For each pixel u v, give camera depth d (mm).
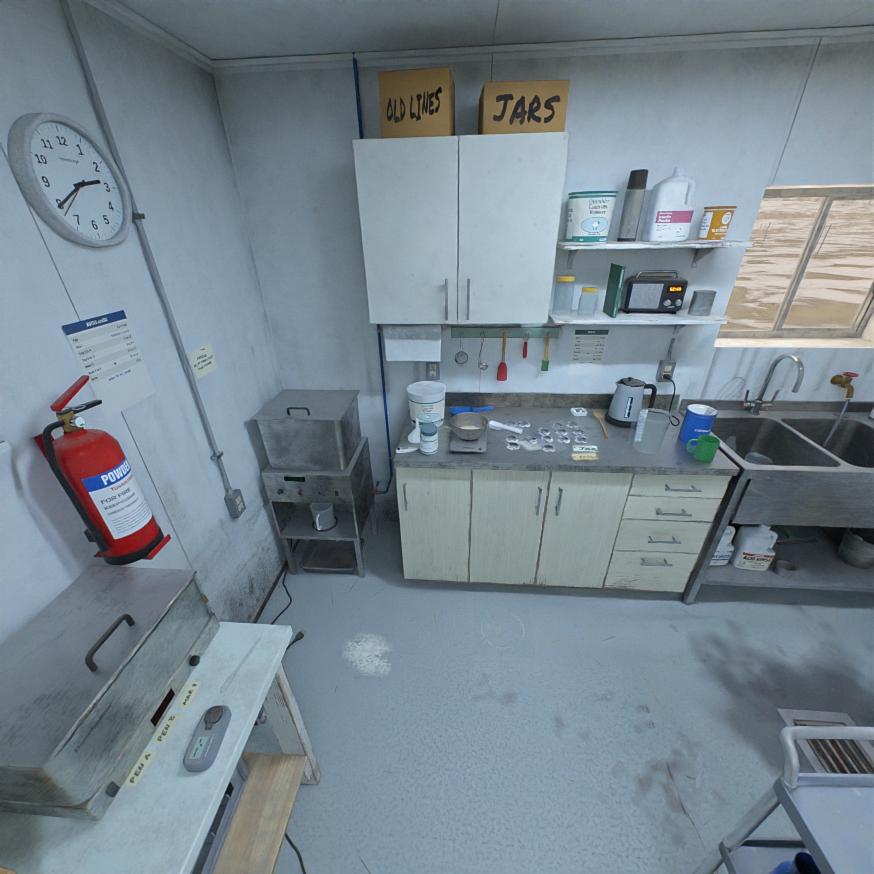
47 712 715
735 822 1373
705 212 1661
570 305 1995
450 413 2141
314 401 2047
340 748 1588
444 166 1492
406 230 1607
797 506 1759
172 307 1452
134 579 981
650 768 1512
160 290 1366
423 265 1667
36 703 729
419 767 1528
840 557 2138
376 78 1620
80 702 729
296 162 1783
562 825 1375
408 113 1465
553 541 1989
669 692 1752
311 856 1319
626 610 2121
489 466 1768
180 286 1490
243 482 1942
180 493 1512
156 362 1382
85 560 1138
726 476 1733
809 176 1672
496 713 1690
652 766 1518
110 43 1182
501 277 1667
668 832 1354
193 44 1478
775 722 1641
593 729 1631
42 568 1022
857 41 1467
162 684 898
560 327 2045
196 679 993
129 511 1087
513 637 1996
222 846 1162
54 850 725
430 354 1941
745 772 1496
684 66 1535
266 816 1229
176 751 858
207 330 1650
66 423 970
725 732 1613
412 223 1593
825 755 1543
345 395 2111
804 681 1783
